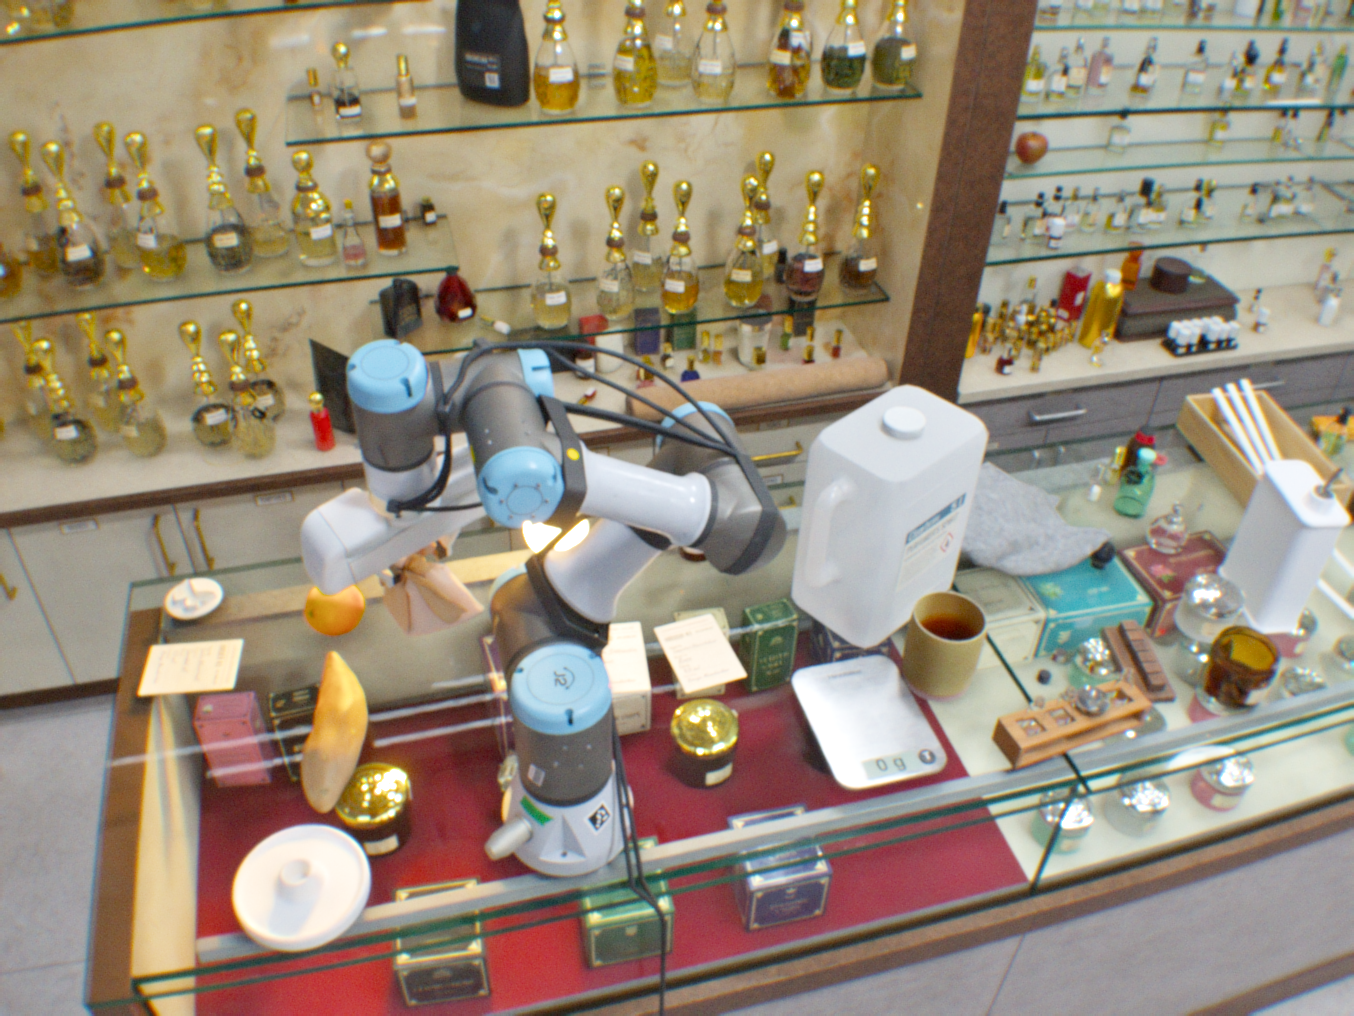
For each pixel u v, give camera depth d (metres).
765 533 0.926
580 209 2.187
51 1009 1.772
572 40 1.985
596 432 2.147
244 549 2.137
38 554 2.018
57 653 2.168
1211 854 1.355
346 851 1.057
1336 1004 1.831
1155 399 2.617
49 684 2.210
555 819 1.027
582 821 1.031
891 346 2.271
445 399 0.884
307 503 2.111
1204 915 1.472
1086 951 1.426
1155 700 1.237
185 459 2.048
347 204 2.008
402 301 2.040
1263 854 1.391
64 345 2.071
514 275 2.236
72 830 2.057
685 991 1.211
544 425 0.876
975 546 1.392
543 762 0.983
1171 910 1.425
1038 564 1.394
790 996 1.257
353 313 2.195
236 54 1.845
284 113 1.928
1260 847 1.373
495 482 0.805
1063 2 2.189
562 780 0.996
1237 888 1.448
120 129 1.864
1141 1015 1.658
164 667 1.247
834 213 2.344
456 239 2.157
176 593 1.312
